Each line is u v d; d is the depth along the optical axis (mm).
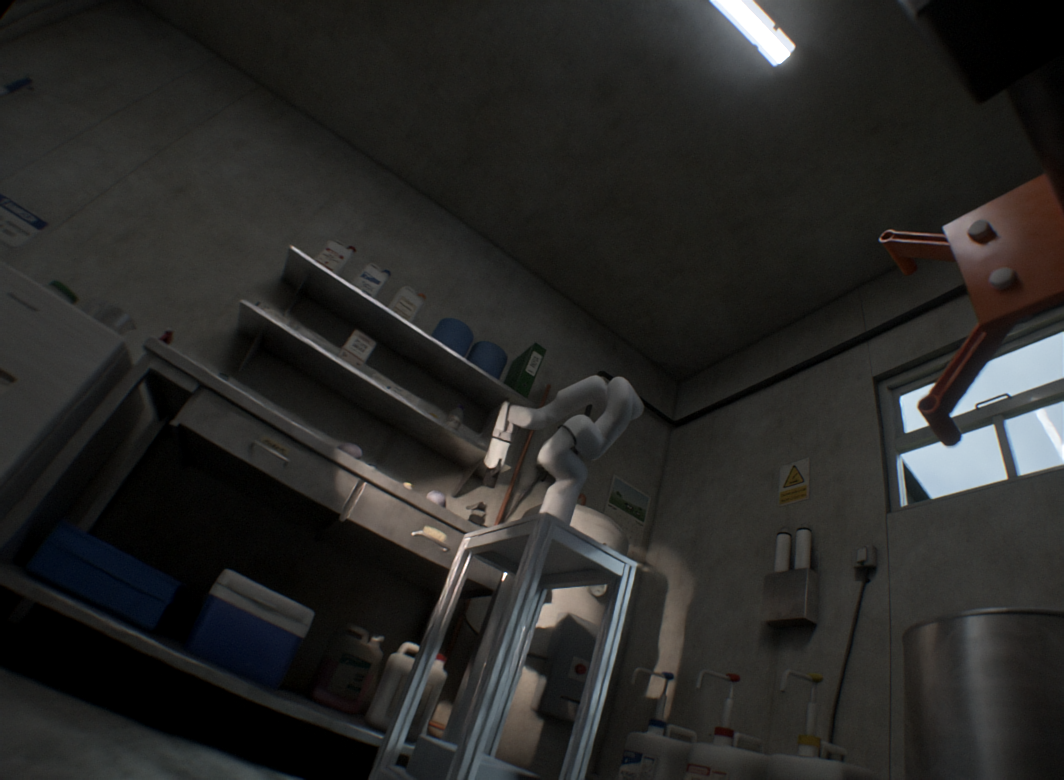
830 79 1778
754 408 2714
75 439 1095
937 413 415
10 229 1574
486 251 2953
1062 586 1136
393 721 1204
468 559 1473
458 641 2053
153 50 2159
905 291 2197
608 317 3227
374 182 2675
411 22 2048
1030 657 790
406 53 2176
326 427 2076
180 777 829
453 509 2268
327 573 1869
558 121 2286
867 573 1661
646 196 2480
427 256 2698
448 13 1982
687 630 2231
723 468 2663
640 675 2295
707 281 2784
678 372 3350
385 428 2225
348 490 1476
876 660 1464
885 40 1600
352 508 1464
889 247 579
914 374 1987
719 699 1872
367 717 1394
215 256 2035
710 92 1979
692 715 1926
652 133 2207
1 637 1135
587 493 2723
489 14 1950
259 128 2373
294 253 2019
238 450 1335
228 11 2157
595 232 2744
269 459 1376
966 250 449
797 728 1544
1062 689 737
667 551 2663
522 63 2098
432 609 2004
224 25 2222
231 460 1423
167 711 1260
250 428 1375
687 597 2353
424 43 2119
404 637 1938
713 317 2975
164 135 2060
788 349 2731
